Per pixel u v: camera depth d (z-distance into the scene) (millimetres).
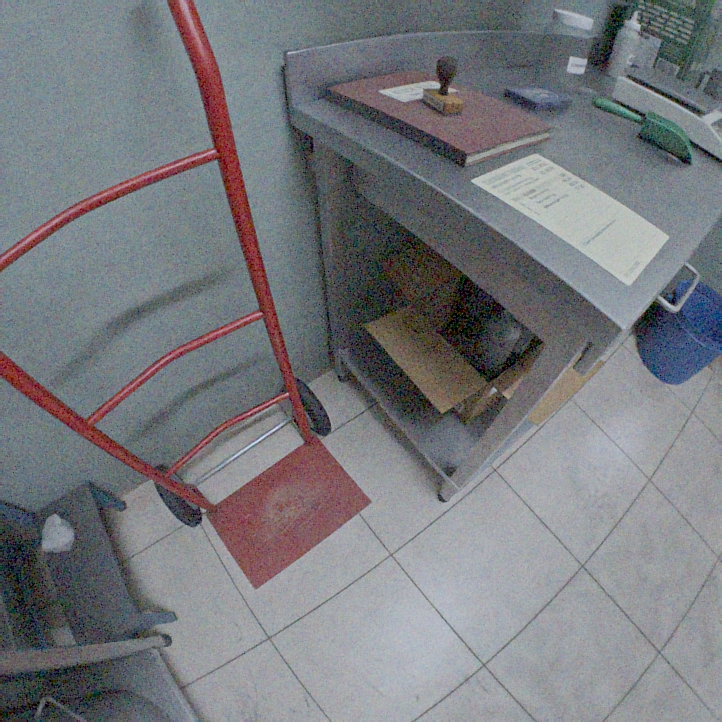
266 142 598
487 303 971
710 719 591
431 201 419
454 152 423
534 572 930
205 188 591
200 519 943
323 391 1253
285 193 703
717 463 1071
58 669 653
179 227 612
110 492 998
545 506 1035
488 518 1023
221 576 926
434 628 859
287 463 1108
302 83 522
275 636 844
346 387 1261
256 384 1104
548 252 344
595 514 1012
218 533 986
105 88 378
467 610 883
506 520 1018
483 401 885
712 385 1255
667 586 863
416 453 1137
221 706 727
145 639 710
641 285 324
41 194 416
